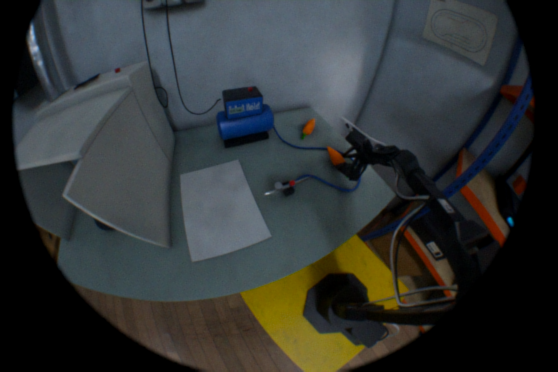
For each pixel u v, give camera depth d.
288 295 0.223
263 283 0.194
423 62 0.558
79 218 0.141
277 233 0.298
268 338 0.233
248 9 0.416
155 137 0.343
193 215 0.304
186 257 0.213
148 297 0.095
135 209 0.166
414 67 0.625
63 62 0.157
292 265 0.232
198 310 0.330
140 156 0.243
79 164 0.077
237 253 0.248
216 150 0.507
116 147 0.166
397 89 0.781
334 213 0.342
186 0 0.289
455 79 0.392
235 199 0.363
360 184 0.418
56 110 0.120
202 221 0.296
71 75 0.203
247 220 0.318
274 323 0.148
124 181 0.165
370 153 0.346
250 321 0.331
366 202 0.362
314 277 0.267
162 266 0.174
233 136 0.497
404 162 0.206
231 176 0.423
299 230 0.306
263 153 0.517
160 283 0.137
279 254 0.254
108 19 0.212
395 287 0.100
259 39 0.501
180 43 0.393
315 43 0.597
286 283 0.255
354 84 0.882
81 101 0.171
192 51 0.428
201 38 0.416
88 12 0.149
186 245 0.237
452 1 0.241
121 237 0.184
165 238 0.217
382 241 0.592
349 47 0.680
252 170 0.454
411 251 0.404
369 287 0.206
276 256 0.250
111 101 0.178
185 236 0.255
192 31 0.388
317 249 0.262
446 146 0.485
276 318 0.162
